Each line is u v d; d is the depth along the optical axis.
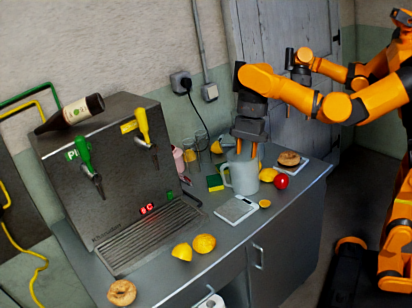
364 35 2.300
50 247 1.164
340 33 2.057
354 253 1.559
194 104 1.462
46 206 1.109
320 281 1.677
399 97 0.674
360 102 0.718
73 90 1.058
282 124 1.894
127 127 0.929
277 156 1.343
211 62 1.451
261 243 1.080
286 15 1.619
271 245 1.136
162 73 1.295
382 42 2.201
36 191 1.064
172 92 1.359
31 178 1.037
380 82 0.702
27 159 1.007
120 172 0.961
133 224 1.047
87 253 0.983
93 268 0.920
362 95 0.725
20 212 1.025
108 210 0.970
